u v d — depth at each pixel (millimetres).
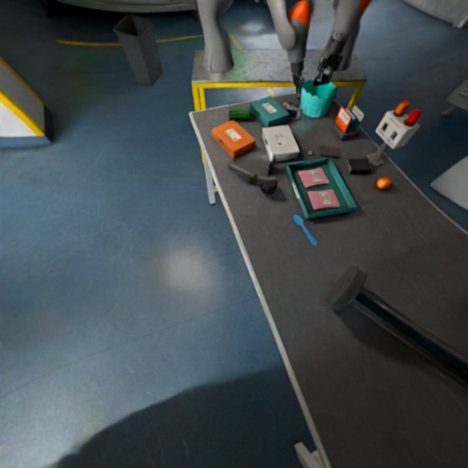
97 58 3364
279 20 1204
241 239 995
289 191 1127
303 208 1053
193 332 1597
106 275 1791
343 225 1033
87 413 1396
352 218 1052
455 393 755
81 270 1809
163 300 1701
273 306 858
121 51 3487
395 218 1054
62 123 2673
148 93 2989
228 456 1303
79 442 1353
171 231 1987
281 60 1849
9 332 1610
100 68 3252
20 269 1814
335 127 1321
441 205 2144
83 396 1429
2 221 2023
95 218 2046
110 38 3634
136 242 1933
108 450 1331
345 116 1247
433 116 2764
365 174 1185
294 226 1029
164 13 4098
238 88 3060
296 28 1203
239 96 2970
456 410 739
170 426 1355
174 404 1400
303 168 1197
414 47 3463
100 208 2099
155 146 2504
